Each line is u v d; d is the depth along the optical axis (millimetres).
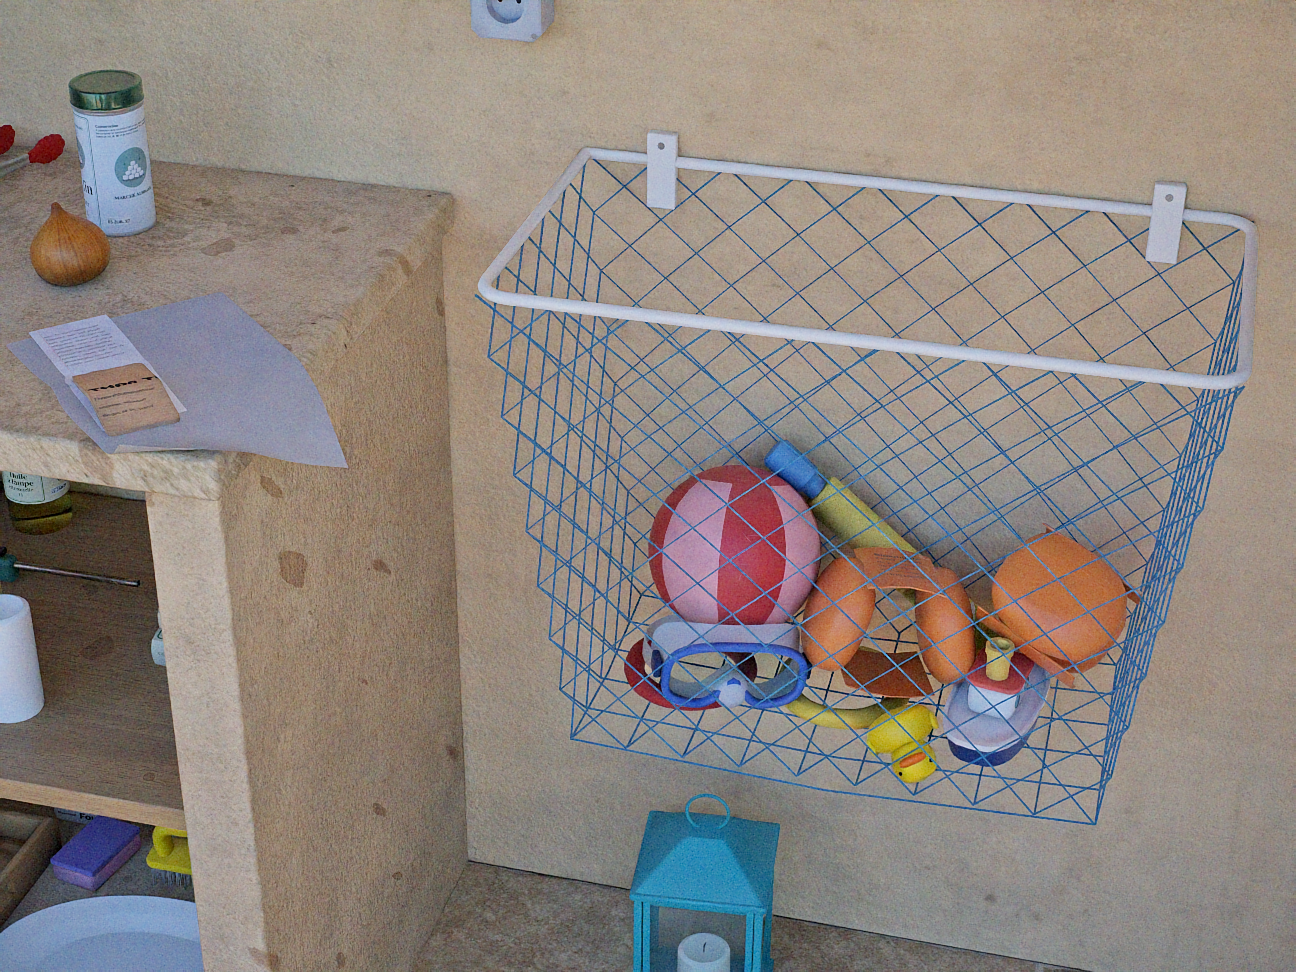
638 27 2159
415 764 2478
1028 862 2530
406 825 2475
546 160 2255
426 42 2225
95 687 2266
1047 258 2167
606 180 2248
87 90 2122
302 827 2150
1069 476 2277
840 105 2145
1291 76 2021
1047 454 2271
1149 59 2046
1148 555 2298
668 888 2374
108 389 1874
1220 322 2154
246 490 1904
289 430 1874
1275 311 2134
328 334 2006
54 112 2376
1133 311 2171
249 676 1966
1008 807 2500
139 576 2452
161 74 2320
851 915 2635
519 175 2271
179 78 2317
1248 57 2022
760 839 2437
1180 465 2239
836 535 2300
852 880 2609
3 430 1838
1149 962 2556
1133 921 2533
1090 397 2228
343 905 2300
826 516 2284
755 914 2365
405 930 2524
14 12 2329
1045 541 2130
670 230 2257
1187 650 2341
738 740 2552
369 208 2256
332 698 2184
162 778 2135
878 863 2587
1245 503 2241
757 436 2349
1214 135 2065
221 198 2276
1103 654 2215
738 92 2166
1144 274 2150
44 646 2331
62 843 2679
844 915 2638
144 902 2548
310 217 2234
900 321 2241
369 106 2276
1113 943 2556
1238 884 2471
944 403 2273
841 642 2166
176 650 1941
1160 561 2134
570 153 2244
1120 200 2120
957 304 2216
